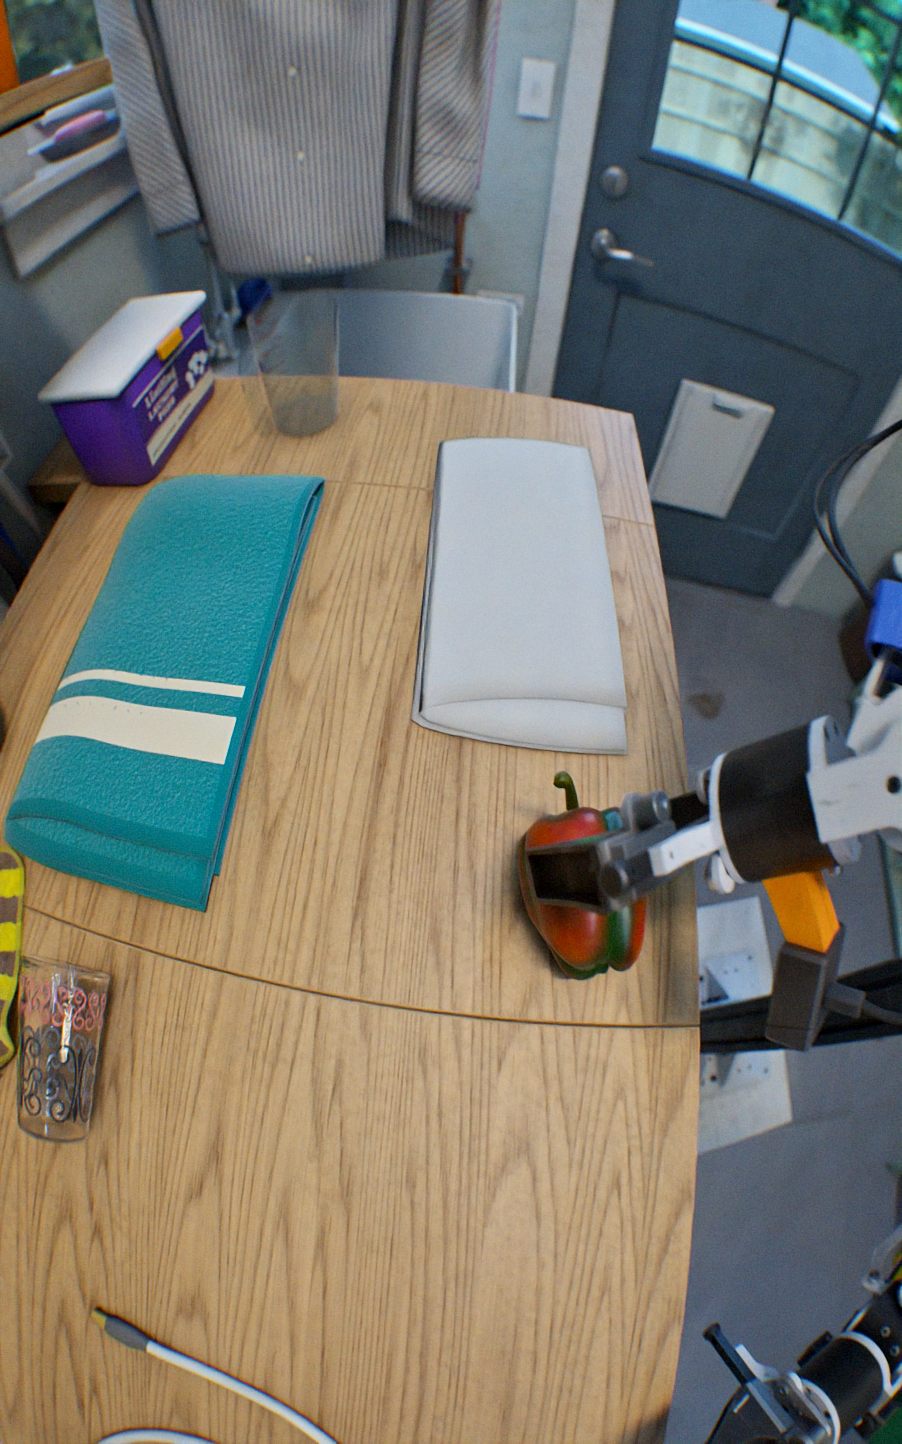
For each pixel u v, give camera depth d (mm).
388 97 408
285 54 363
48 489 512
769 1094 710
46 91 175
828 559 1610
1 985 272
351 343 1078
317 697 396
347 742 381
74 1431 144
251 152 455
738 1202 979
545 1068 293
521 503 488
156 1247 225
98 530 468
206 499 441
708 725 1567
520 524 476
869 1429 133
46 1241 210
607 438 560
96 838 320
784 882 202
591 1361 209
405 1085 286
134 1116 260
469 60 374
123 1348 187
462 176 473
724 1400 724
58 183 367
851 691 1668
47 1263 203
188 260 732
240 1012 297
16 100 157
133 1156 249
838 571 1640
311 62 376
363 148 454
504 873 346
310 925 324
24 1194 221
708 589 1818
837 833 166
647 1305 225
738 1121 693
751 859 204
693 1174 262
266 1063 285
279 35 343
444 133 437
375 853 347
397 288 1147
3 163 296
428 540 469
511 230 1006
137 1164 247
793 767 188
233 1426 174
